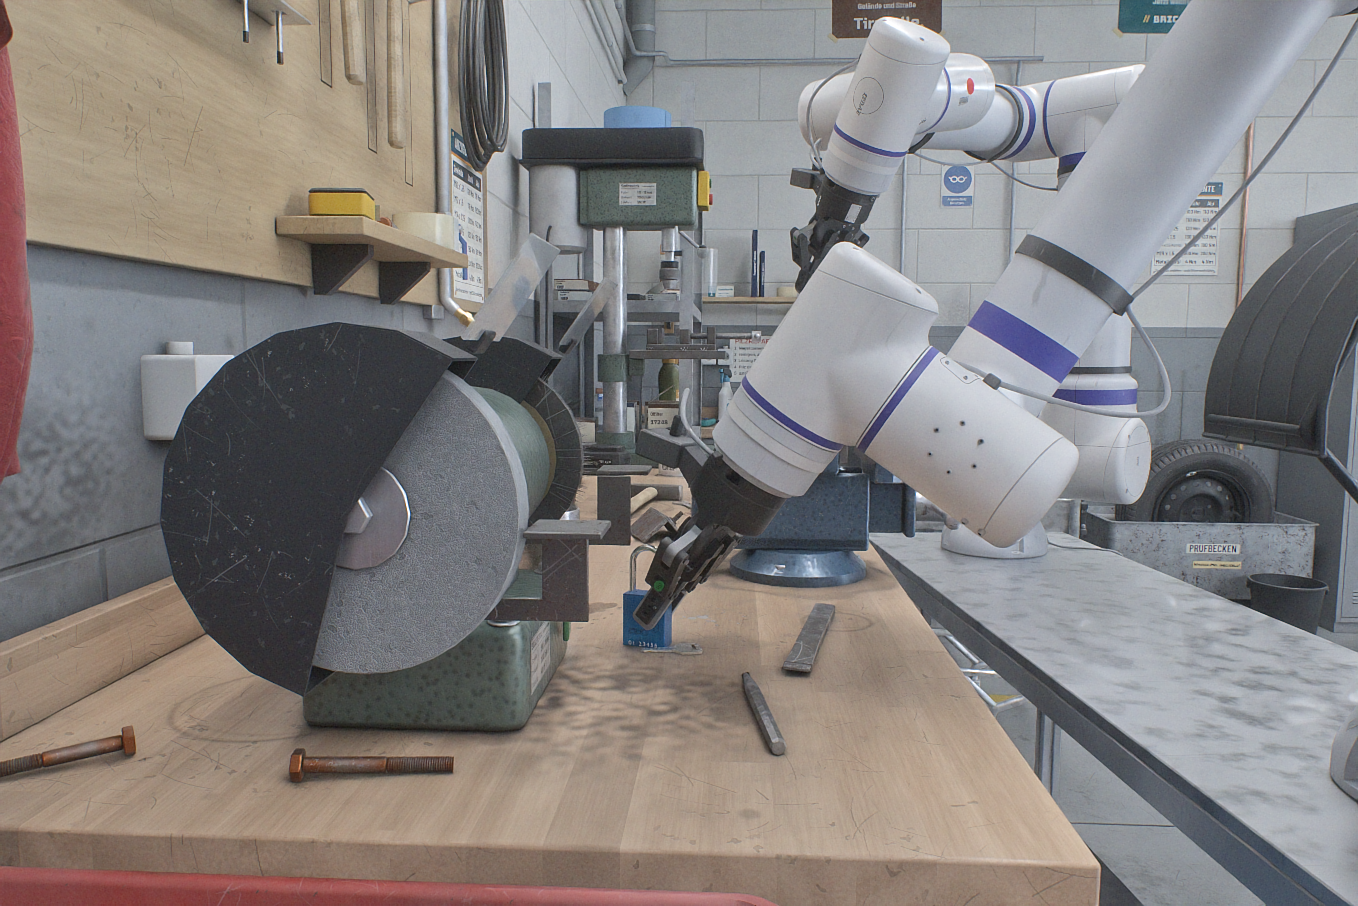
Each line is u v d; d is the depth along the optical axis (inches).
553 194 87.17
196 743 25.51
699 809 21.99
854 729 26.74
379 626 23.17
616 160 86.00
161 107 33.65
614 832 20.91
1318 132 172.94
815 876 20.08
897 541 77.85
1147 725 39.32
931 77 45.95
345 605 23.17
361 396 22.06
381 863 20.59
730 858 20.14
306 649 22.73
